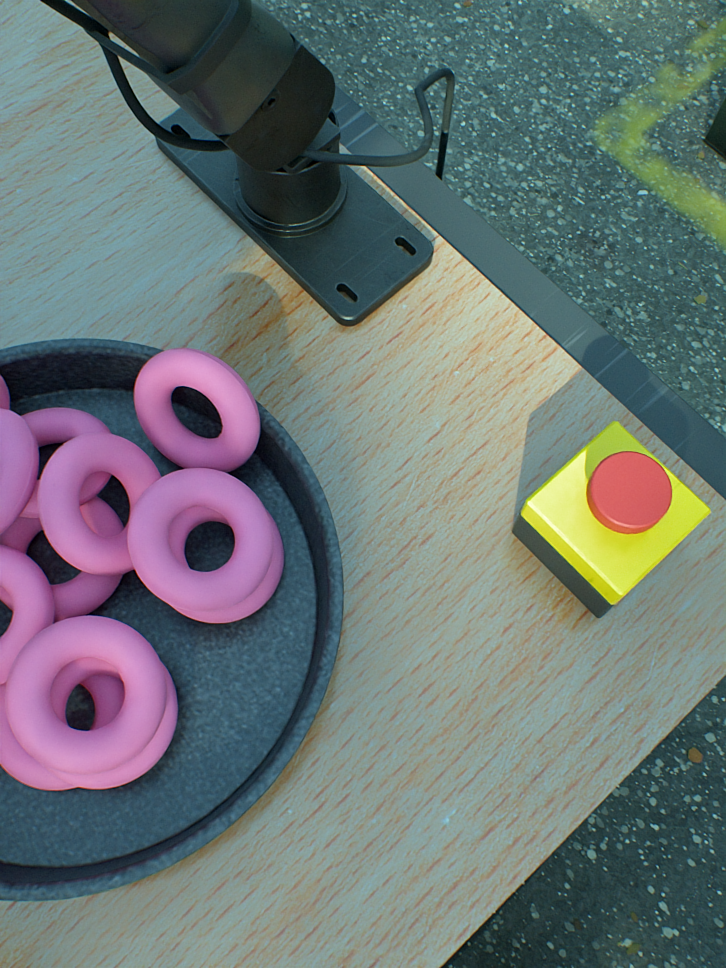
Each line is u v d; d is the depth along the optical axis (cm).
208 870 51.5
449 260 63.5
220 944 50.4
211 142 54.7
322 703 54.4
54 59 68.3
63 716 50.0
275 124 52.3
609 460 50.6
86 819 52.0
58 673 50.1
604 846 124.9
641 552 51.7
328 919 50.8
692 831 125.6
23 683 47.6
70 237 63.8
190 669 54.6
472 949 120.9
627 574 51.3
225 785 52.7
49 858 51.4
